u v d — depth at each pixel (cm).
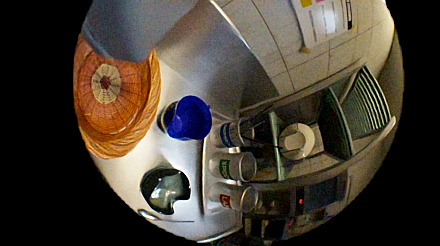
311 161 104.8
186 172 18.8
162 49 24.9
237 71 33.1
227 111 48.6
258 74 34.4
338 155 28.4
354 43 23.0
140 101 17.6
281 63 33.9
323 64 33.7
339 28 20.4
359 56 27.4
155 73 17.4
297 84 43.1
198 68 31.6
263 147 106.8
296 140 38.7
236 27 24.5
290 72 37.2
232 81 36.7
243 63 30.7
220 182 23.5
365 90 28.7
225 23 21.4
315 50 29.0
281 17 22.0
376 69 32.3
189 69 31.7
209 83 37.2
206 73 33.4
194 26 21.3
